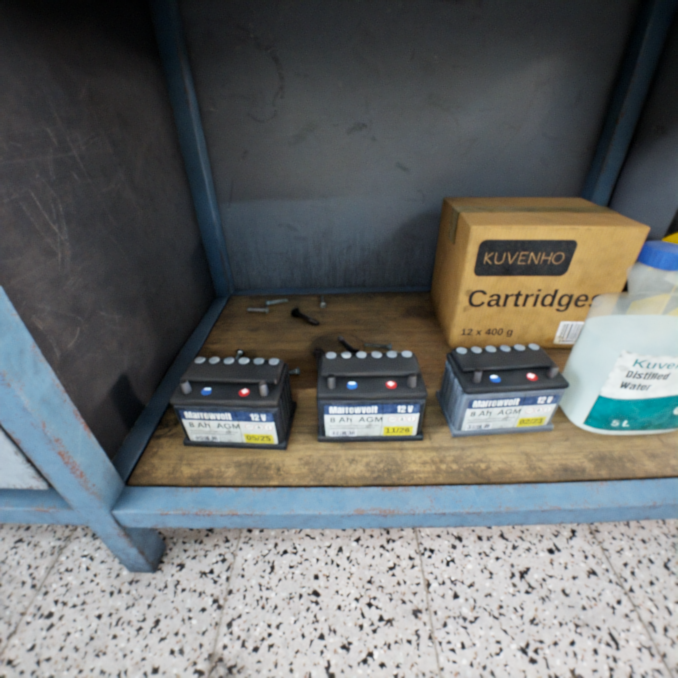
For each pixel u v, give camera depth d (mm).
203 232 824
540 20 641
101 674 423
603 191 761
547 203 678
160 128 636
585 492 432
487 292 625
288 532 577
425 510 421
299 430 532
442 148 775
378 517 425
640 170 705
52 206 392
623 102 665
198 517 429
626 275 591
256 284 973
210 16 644
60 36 395
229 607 487
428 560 534
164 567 533
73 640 452
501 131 753
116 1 498
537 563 524
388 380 480
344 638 455
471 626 461
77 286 432
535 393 472
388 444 506
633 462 465
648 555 523
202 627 467
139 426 544
